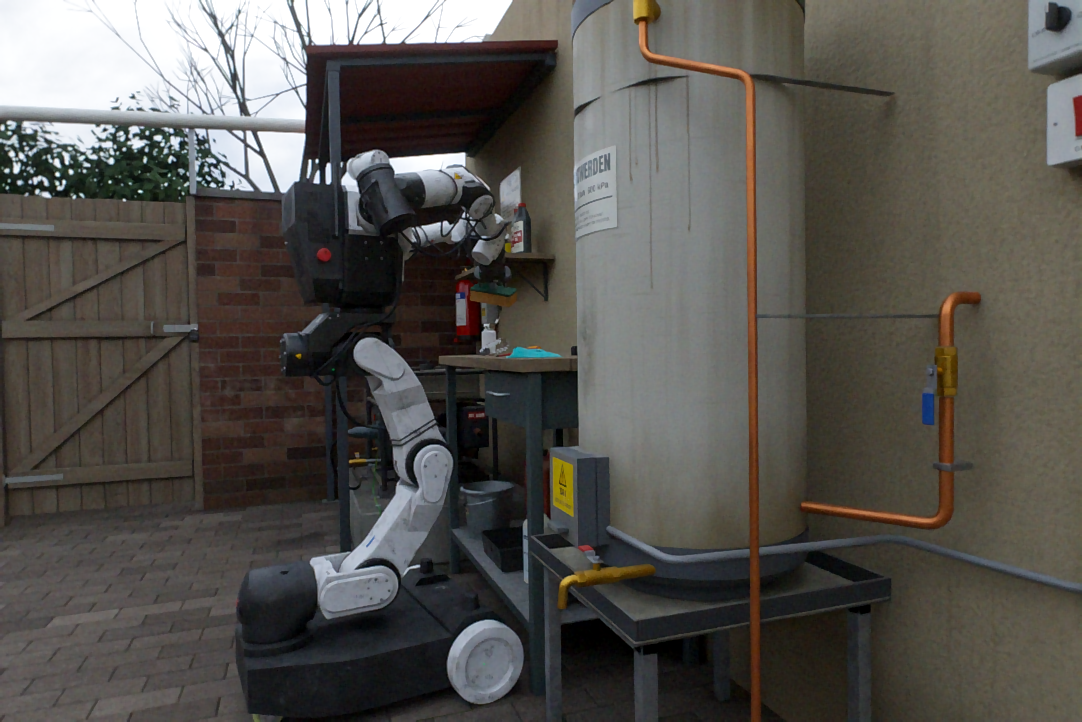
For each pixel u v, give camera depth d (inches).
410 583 82.37
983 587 45.48
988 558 45.10
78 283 147.46
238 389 156.99
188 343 154.83
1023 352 42.57
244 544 126.87
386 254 69.52
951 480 44.33
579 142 53.82
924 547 47.30
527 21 130.75
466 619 69.87
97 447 149.26
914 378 50.19
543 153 124.15
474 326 163.67
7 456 143.80
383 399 73.42
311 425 162.49
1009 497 43.65
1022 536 42.92
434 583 82.21
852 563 53.89
